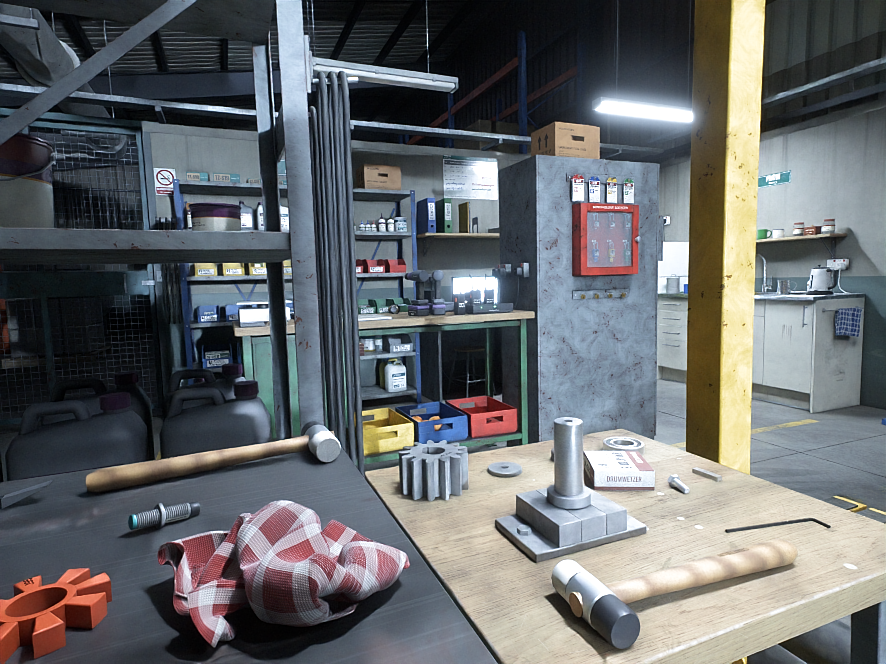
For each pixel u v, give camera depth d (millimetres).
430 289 5224
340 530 521
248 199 4509
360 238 4836
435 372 4738
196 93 9881
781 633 571
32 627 395
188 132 4294
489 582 627
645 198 3282
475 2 9095
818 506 811
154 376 6613
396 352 4682
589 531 695
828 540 710
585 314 3171
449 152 5188
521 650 513
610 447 1055
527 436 3121
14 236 736
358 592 392
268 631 398
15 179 958
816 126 4557
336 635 391
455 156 5219
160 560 456
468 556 686
